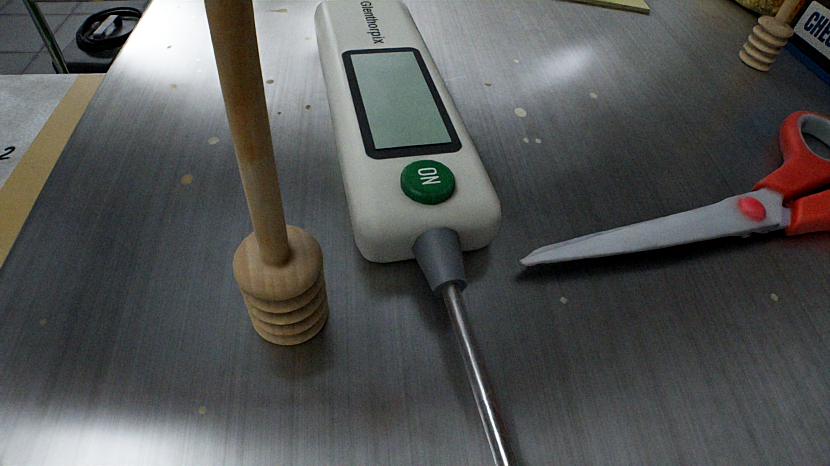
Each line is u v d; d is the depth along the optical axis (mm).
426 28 230
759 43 244
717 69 244
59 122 502
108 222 140
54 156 469
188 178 154
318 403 114
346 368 120
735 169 189
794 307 146
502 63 217
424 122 151
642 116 204
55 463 97
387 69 167
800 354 135
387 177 135
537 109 197
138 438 103
